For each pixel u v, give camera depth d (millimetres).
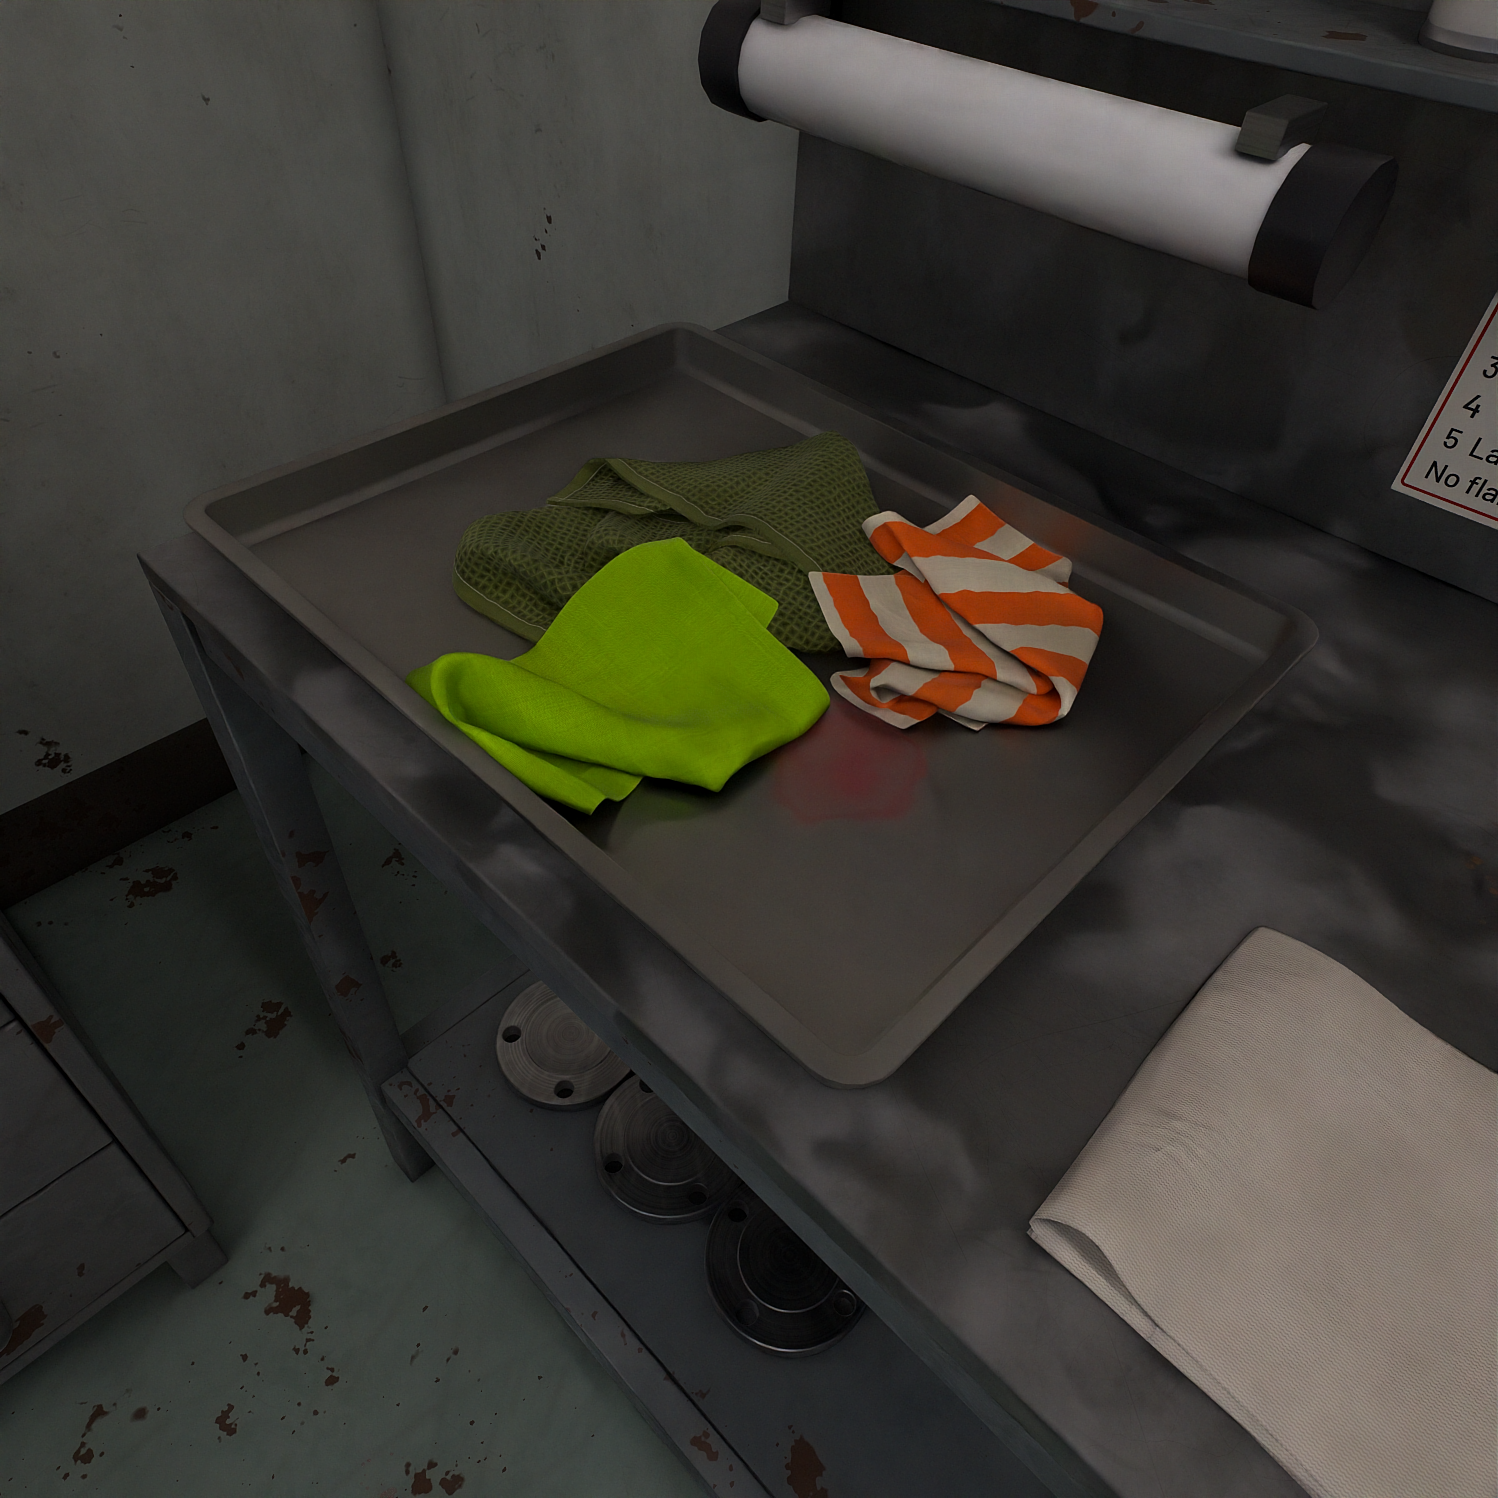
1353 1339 379
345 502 715
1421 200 624
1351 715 617
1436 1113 441
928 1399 920
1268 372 725
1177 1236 395
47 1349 1029
